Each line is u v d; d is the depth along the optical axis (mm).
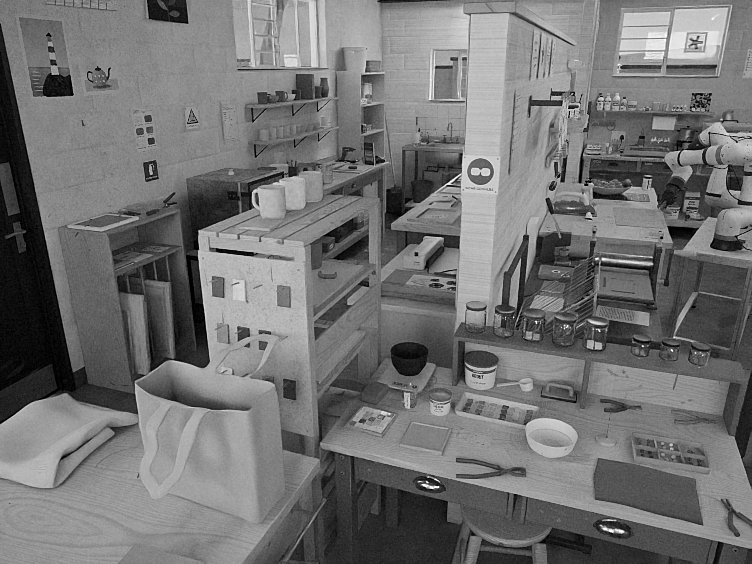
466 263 2123
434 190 8045
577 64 4350
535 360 2110
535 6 6888
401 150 8025
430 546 2409
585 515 1605
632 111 6700
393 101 7841
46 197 3238
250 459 1366
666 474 1659
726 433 1849
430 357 2775
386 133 8020
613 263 2996
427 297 2747
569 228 3721
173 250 3735
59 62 3204
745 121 6531
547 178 3887
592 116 7056
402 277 2986
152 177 3979
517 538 1838
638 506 1539
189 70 4206
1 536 1398
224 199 4113
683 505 1539
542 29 2647
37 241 3238
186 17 4079
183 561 1246
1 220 3082
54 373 3512
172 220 3768
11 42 2941
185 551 1353
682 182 3981
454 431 1863
